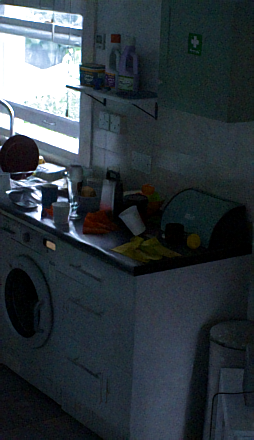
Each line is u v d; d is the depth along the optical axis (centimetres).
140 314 408.1
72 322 448.3
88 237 436.2
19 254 490.2
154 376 421.0
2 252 504.7
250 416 271.0
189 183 465.4
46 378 484.6
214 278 427.1
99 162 524.4
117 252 416.7
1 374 511.7
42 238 469.0
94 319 432.8
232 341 407.9
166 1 434.3
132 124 496.3
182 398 433.9
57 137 606.9
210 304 429.5
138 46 485.4
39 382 490.9
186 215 438.8
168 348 421.7
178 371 428.4
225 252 426.5
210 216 429.2
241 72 410.2
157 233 446.2
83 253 433.4
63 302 452.5
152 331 414.1
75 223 456.5
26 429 455.0
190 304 422.7
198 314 426.9
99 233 441.6
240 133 432.1
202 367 436.2
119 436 437.9
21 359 503.4
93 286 430.1
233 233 429.9
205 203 438.0
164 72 442.0
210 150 450.0
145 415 423.7
